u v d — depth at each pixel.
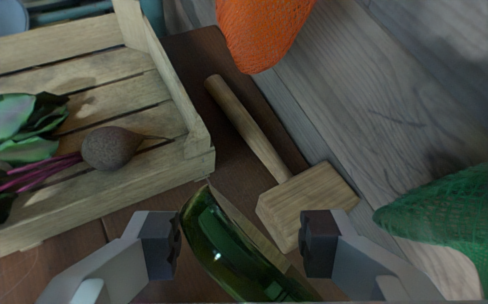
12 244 0.344
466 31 0.214
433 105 0.258
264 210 0.389
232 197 0.438
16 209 0.389
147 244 0.092
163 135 0.462
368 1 0.279
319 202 0.384
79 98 0.478
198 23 0.721
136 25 0.490
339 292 0.392
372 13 0.285
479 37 0.208
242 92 0.531
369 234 0.412
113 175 0.424
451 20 0.220
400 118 0.294
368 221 0.404
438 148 0.268
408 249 0.351
